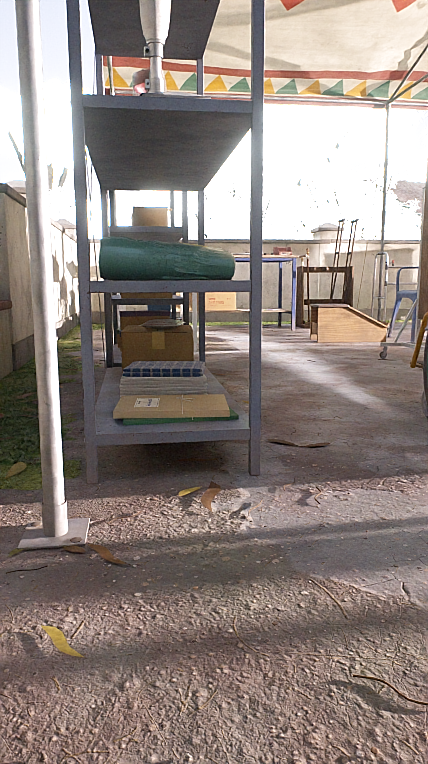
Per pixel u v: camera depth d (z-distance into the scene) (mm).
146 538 1181
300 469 1614
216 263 1555
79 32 1318
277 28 5402
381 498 1395
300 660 798
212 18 2114
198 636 853
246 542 1161
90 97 1347
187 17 2105
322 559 1089
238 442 1889
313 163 9892
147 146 1737
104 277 1534
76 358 4019
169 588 987
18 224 3647
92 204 20587
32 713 701
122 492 1441
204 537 1185
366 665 787
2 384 2989
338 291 7749
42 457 1153
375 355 4129
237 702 718
